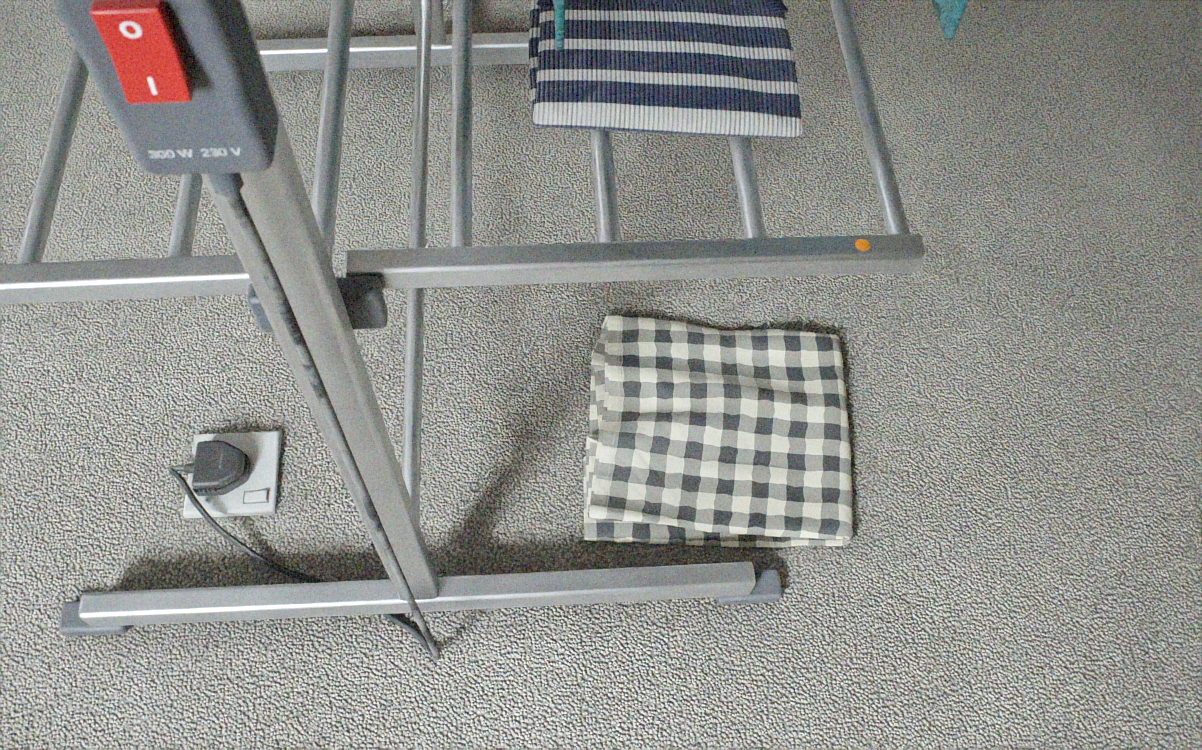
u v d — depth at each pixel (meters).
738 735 0.914
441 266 0.543
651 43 0.608
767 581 0.965
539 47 0.609
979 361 1.108
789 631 0.961
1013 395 1.089
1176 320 1.141
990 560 0.999
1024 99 1.297
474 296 1.129
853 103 1.284
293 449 1.035
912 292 1.149
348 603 0.912
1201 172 1.248
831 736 0.916
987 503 1.028
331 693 0.921
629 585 0.926
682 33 0.612
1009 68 1.322
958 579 0.989
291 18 1.329
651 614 0.965
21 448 1.027
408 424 0.911
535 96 0.590
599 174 0.580
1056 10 1.379
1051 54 1.337
